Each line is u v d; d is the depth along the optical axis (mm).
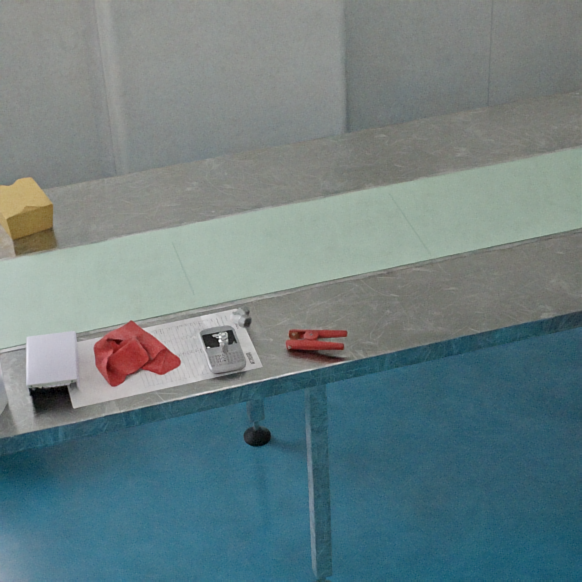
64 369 2708
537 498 3527
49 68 4100
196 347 2815
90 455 3720
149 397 2701
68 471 3676
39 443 2660
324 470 3065
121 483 3632
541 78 4599
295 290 2951
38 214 3140
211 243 3099
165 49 3957
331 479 3611
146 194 3272
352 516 3505
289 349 2789
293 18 4015
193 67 4012
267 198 3237
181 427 3792
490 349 3998
